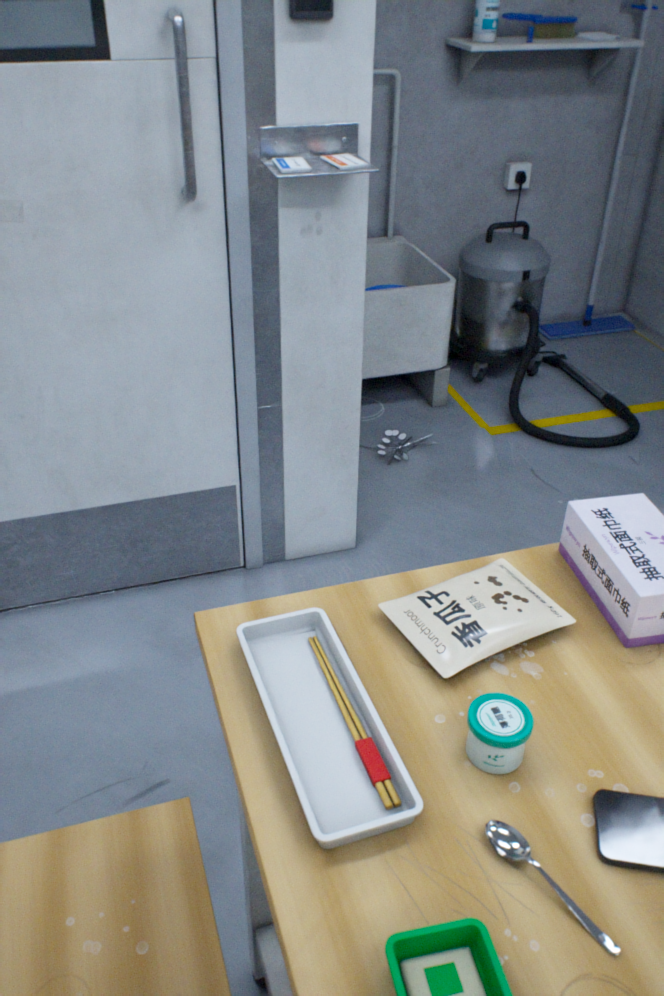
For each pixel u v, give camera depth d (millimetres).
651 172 3312
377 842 742
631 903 699
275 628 942
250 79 1593
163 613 2078
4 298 1675
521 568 1055
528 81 2975
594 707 871
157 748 1743
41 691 1866
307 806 741
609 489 2555
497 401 3007
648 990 642
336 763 807
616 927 682
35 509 1948
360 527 2380
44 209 1609
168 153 1621
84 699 1849
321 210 1769
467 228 3208
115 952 981
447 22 2789
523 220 3260
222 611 983
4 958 974
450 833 750
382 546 2310
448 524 2397
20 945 986
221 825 1599
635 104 3140
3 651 1965
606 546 970
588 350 3371
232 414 1967
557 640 951
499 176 3134
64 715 1811
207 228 1719
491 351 3059
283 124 1654
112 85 1531
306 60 1604
